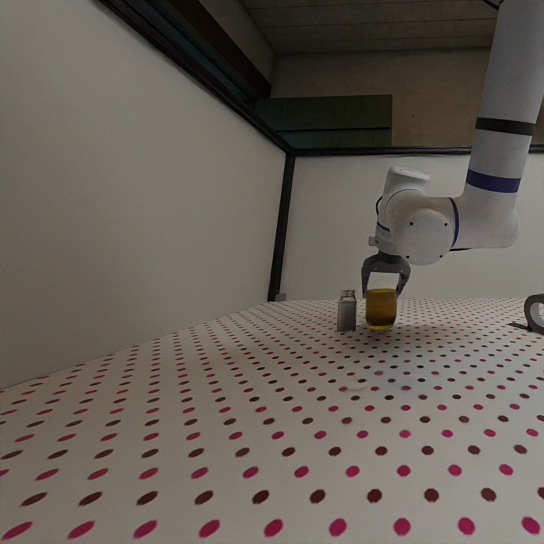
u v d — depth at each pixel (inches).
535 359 15.86
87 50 16.72
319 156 44.61
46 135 14.77
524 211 41.70
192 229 24.60
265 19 68.06
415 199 16.88
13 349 13.44
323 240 40.63
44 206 14.65
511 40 14.35
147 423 10.21
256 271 34.71
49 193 14.86
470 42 76.27
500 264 39.45
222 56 57.32
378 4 64.39
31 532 6.19
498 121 15.45
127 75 19.08
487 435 9.29
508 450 8.57
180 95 23.50
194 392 12.51
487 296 38.20
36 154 14.37
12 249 13.45
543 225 41.06
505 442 8.93
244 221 32.34
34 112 14.31
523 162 16.51
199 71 24.32
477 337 20.17
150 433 9.62
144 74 20.31
